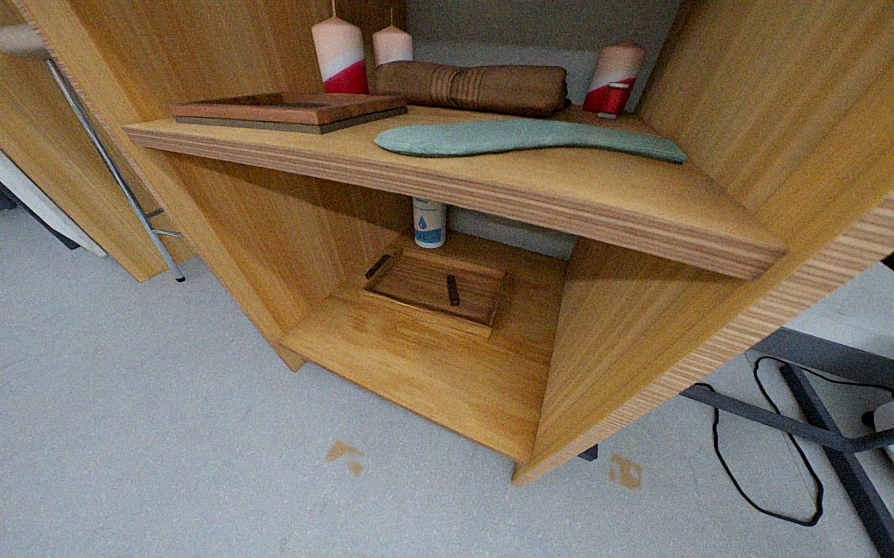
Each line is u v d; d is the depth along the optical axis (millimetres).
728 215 111
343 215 567
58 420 468
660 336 162
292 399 540
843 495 434
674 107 265
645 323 187
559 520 410
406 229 847
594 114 387
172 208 289
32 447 429
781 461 478
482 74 282
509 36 492
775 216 102
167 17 228
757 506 418
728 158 147
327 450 472
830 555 372
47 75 497
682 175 155
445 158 148
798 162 98
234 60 292
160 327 658
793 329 620
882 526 378
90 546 343
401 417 526
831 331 583
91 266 840
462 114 292
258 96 282
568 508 422
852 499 425
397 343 515
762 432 521
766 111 125
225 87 294
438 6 501
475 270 674
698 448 496
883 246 72
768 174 112
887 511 391
